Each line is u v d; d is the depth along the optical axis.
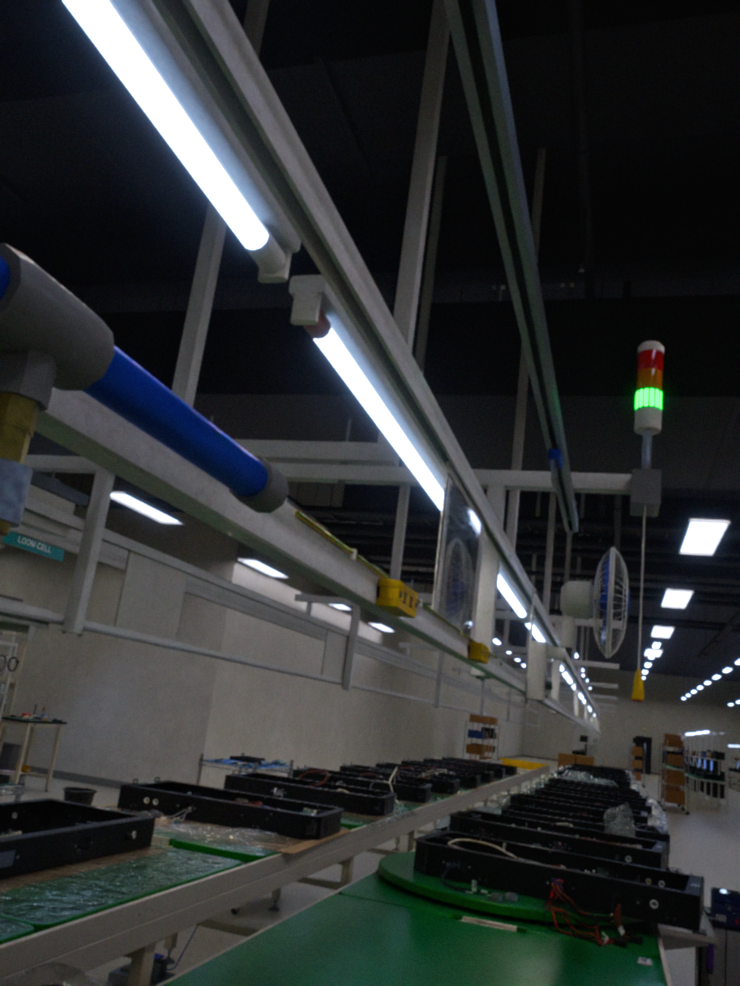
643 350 1.991
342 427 5.893
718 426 5.025
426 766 8.612
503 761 16.221
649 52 3.672
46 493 2.184
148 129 4.602
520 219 0.847
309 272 7.057
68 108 4.507
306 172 0.669
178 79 0.624
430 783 6.520
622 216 6.386
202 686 10.723
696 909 2.466
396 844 8.590
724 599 13.493
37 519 2.155
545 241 6.511
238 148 0.705
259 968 1.746
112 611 11.409
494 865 2.725
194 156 0.666
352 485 15.277
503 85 0.691
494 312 5.150
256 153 0.618
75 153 4.895
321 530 0.722
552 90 3.959
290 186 0.649
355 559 0.813
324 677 4.250
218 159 0.694
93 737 10.953
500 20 3.742
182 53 0.614
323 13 4.056
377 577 0.909
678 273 6.322
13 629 2.169
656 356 1.974
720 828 16.109
